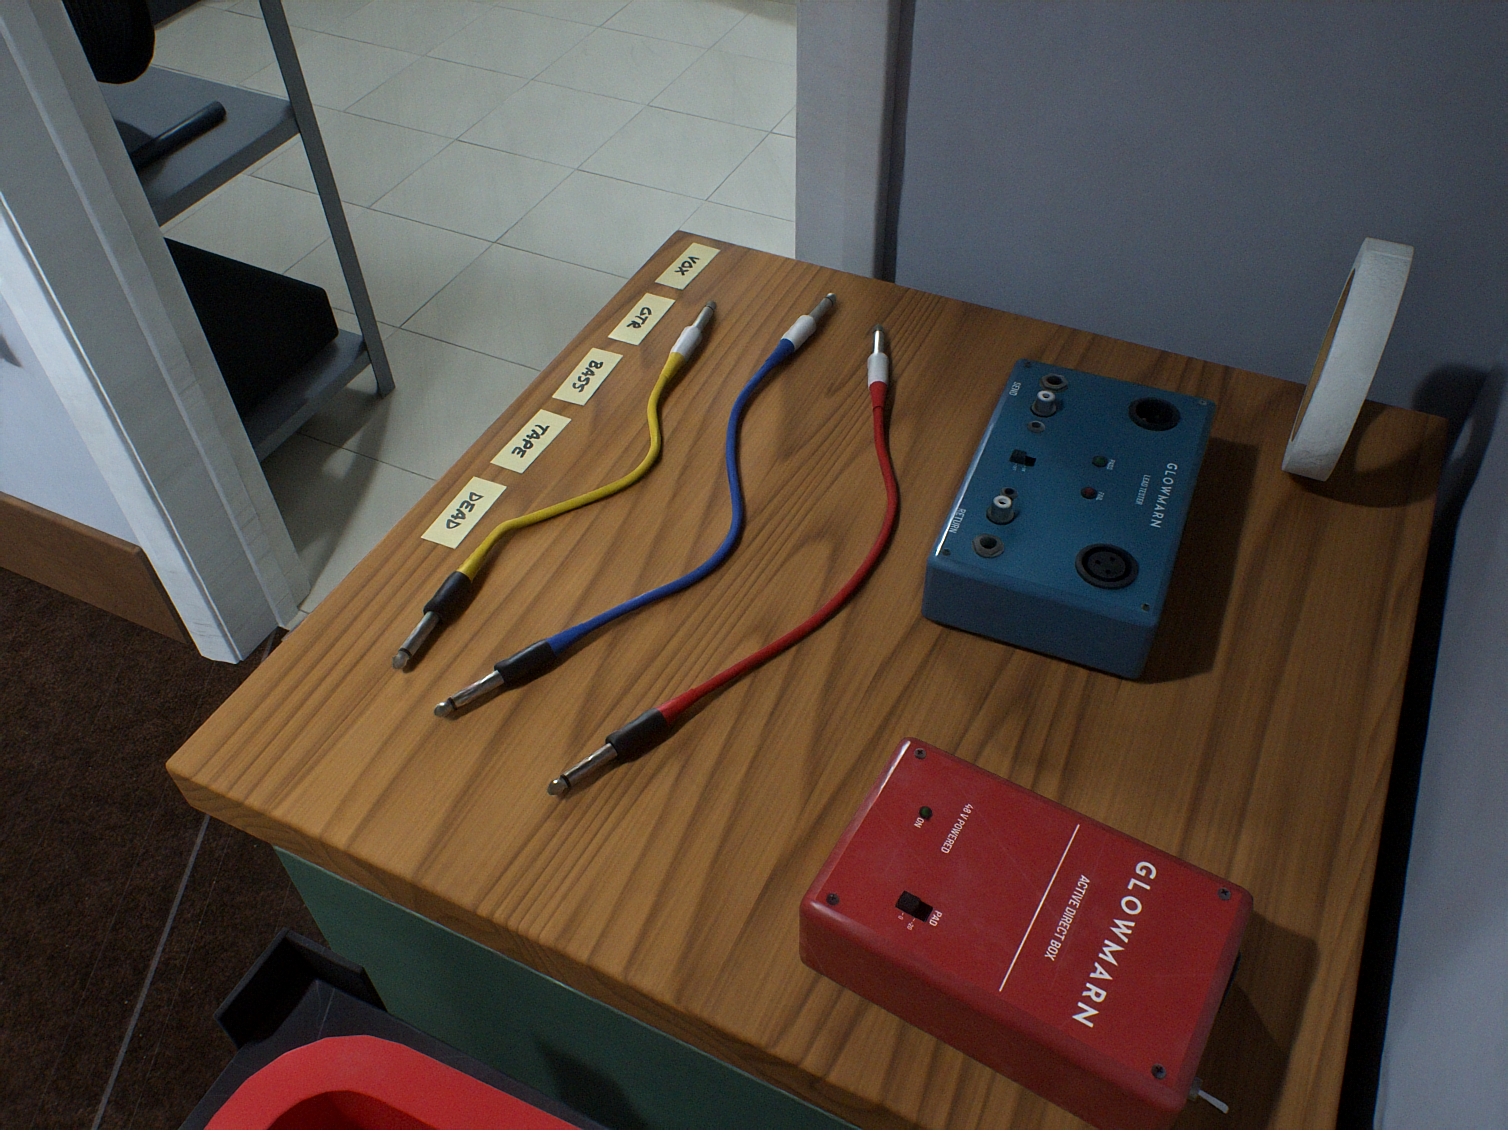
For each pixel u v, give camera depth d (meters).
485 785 0.494
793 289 0.724
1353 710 0.510
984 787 0.434
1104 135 0.676
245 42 3.045
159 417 1.446
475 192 2.547
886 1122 0.415
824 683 0.525
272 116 1.727
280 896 1.462
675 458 0.625
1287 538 0.577
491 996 0.519
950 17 0.670
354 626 0.553
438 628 0.551
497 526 0.585
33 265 1.251
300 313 1.925
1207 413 0.575
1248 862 0.464
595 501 0.605
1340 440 0.544
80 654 1.723
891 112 0.719
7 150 1.186
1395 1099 0.408
